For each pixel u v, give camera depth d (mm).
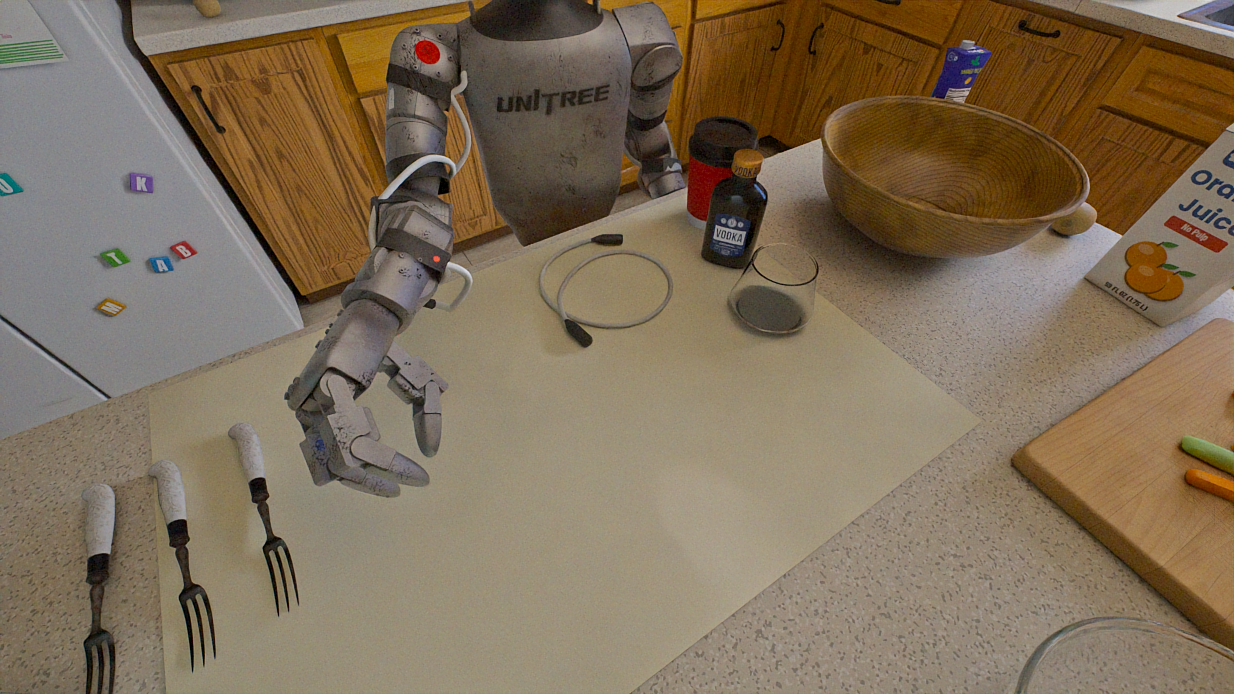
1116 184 1481
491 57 560
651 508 431
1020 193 651
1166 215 541
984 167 693
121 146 1069
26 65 920
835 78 2084
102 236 1153
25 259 1106
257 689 345
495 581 392
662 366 530
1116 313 590
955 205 701
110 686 344
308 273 1687
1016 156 661
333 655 359
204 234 1262
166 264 1253
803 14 2106
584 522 422
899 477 452
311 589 386
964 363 539
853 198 591
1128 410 476
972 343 557
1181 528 403
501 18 559
